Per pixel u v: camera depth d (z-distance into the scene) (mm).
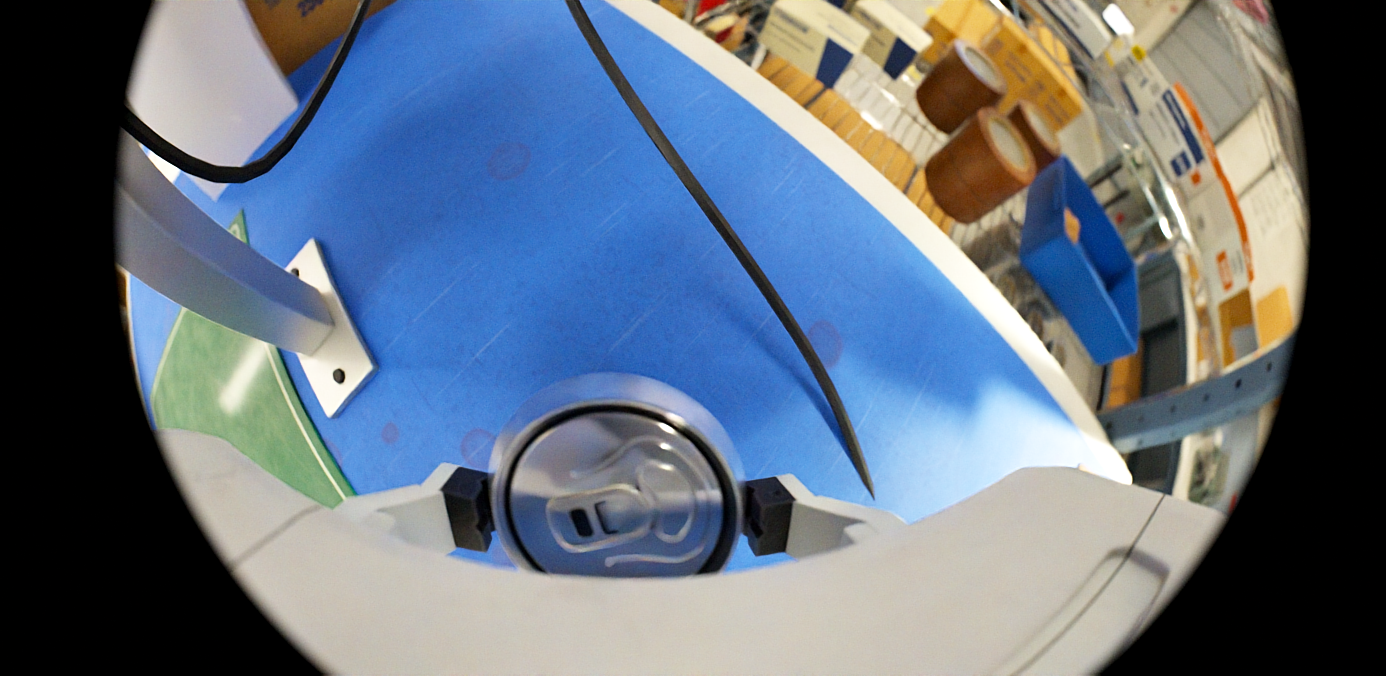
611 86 255
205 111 86
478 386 156
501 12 269
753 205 238
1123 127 2519
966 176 509
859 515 64
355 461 113
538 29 267
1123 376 1110
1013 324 251
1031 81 1503
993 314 249
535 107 233
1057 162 611
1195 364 548
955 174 527
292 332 103
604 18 287
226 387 80
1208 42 1046
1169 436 142
